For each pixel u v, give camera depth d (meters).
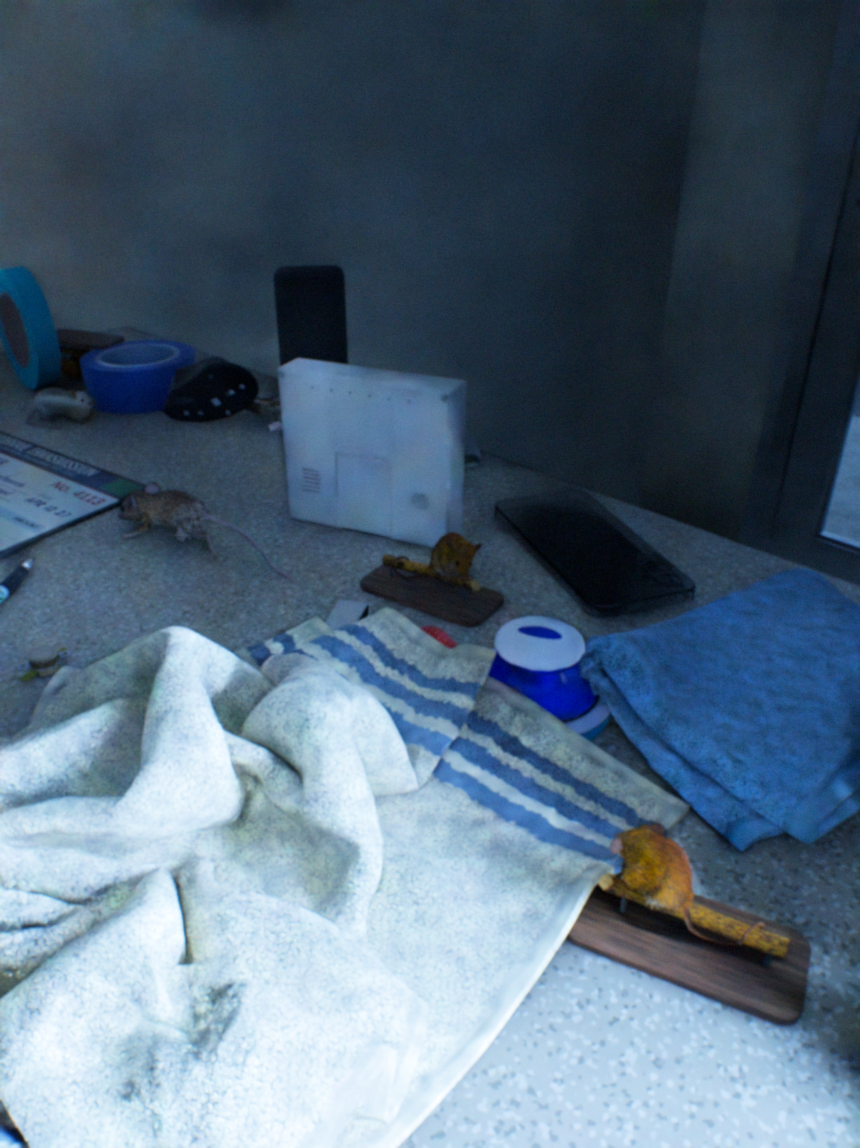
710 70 1.931
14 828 0.338
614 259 1.981
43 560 0.623
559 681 0.470
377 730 0.387
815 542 2.155
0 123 1.006
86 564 0.618
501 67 1.531
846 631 0.513
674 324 2.218
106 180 1.117
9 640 0.535
